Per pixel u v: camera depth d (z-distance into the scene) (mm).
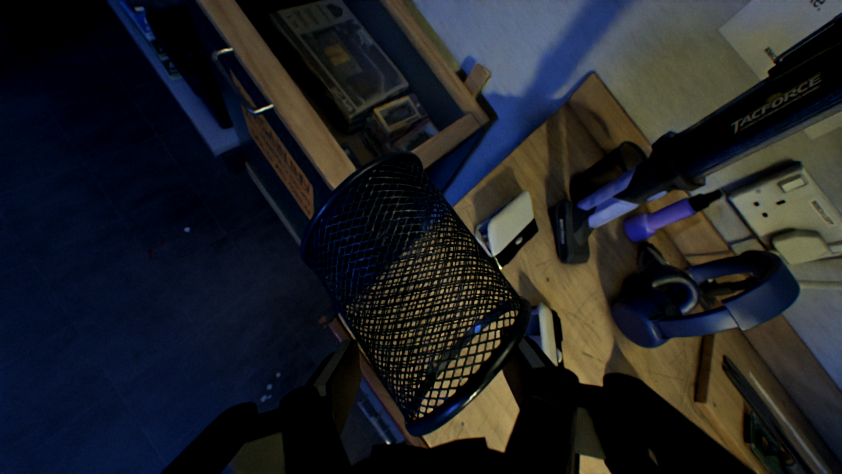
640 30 472
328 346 1027
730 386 469
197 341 884
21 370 725
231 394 875
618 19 485
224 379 880
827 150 397
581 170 536
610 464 80
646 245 516
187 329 884
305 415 79
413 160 146
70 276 818
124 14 989
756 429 443
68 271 820
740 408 460
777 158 434
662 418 67
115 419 762
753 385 497
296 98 473
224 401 863
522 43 615
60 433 717
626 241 518
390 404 270
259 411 888
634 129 533
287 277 1048
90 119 964
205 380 861
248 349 929
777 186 429
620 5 475
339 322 276
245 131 769
